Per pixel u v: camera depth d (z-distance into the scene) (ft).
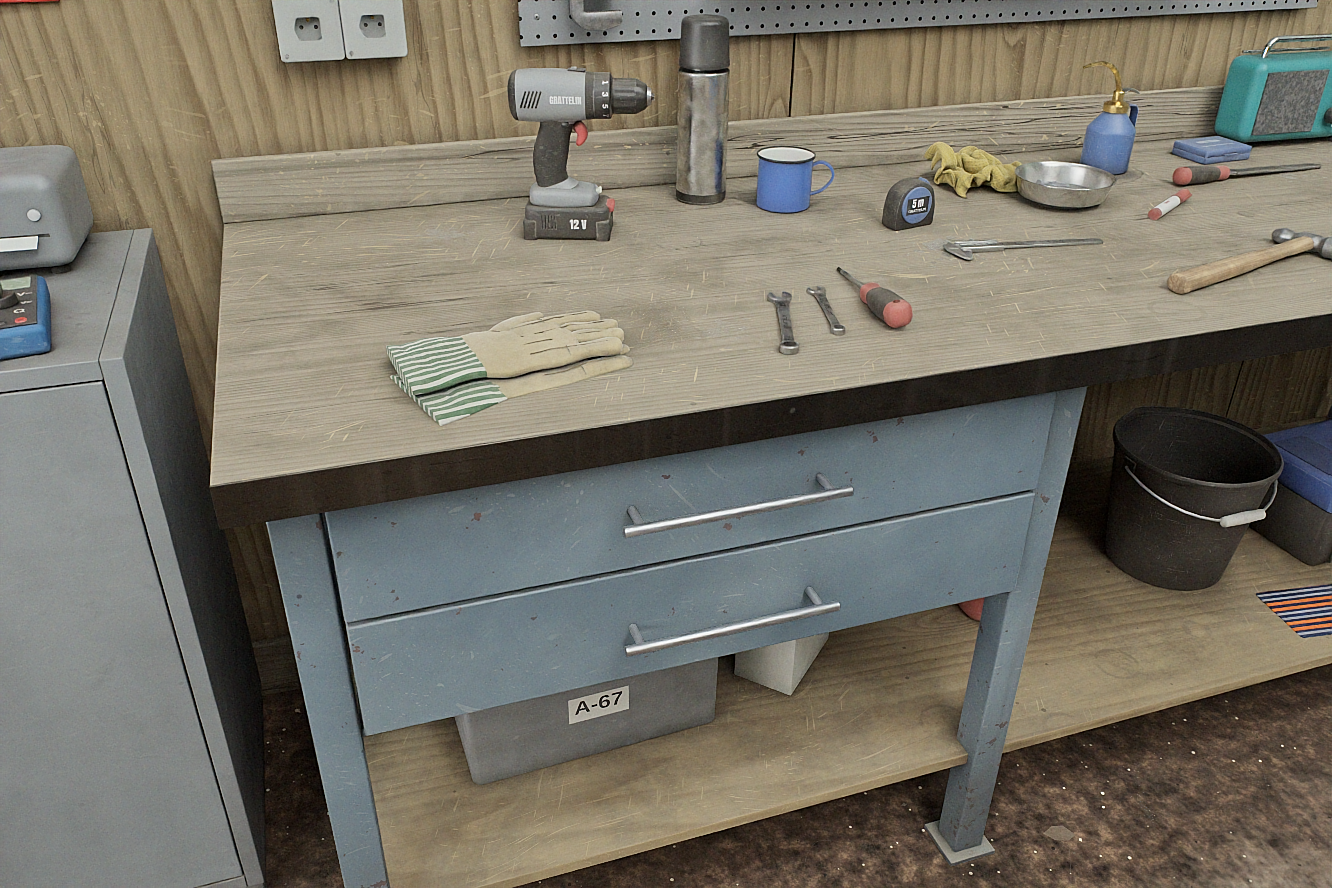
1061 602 6.255
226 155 5.010
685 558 3.942
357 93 5.065
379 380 3.649
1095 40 6.220
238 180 4.969
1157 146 6.442
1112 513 6.495
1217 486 5.854
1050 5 5.934
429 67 5.113
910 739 5.305
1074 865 5.491
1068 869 5.469
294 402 3.506
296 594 3.511
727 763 5.158
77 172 4.639
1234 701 6.536
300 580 3.491
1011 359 3.843
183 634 4.400
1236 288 4.457
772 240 4.918
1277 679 6.709
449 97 5.209
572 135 5.378
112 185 4.915
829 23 5.572
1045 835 5.653
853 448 3.919
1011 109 6.123
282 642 6.352
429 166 5.220
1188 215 5.295
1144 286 4.467
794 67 5.706
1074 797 5.876
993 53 6.047
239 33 4.786
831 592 4.241
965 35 5.938
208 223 5.129
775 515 3.953
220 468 3.145
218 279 5.269
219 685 4.782
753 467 3.811
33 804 4.559
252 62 4.858
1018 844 5.601
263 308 4.177
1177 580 6.311
